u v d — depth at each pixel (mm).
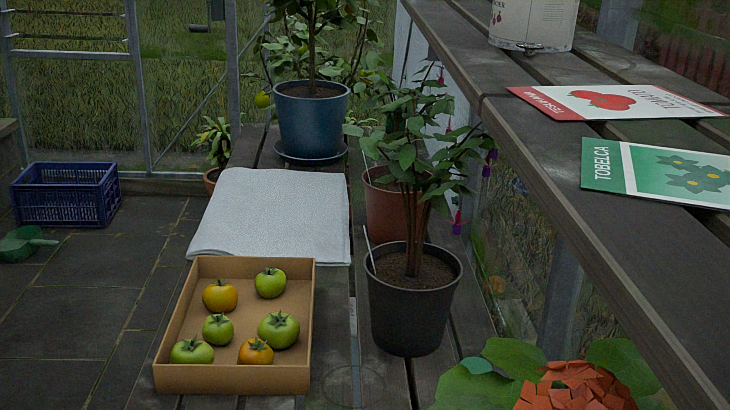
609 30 720
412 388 2067
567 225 284
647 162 332
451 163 855
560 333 894
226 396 881
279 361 948
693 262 242
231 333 971
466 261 1251
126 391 2024
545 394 255
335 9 1599
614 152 345
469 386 394
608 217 274
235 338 993
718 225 284
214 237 1245
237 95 1951
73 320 2349
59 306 2425
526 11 587
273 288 1081
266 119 3224
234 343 982
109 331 2299
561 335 896
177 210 3216
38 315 2368
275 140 1843
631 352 453
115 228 3014
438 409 375
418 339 955
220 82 3126
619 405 247
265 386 880
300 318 1048
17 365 2112
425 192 863
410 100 1139
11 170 3129
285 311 1065
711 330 202
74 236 2926
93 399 1985
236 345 977
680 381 191
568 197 292
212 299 1032
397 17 2887
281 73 2150
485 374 414
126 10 2967
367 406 875
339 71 2251
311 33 1598
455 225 826
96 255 2780
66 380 2057
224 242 1247
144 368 927
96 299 2478
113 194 3133
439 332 972
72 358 2156
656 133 387
